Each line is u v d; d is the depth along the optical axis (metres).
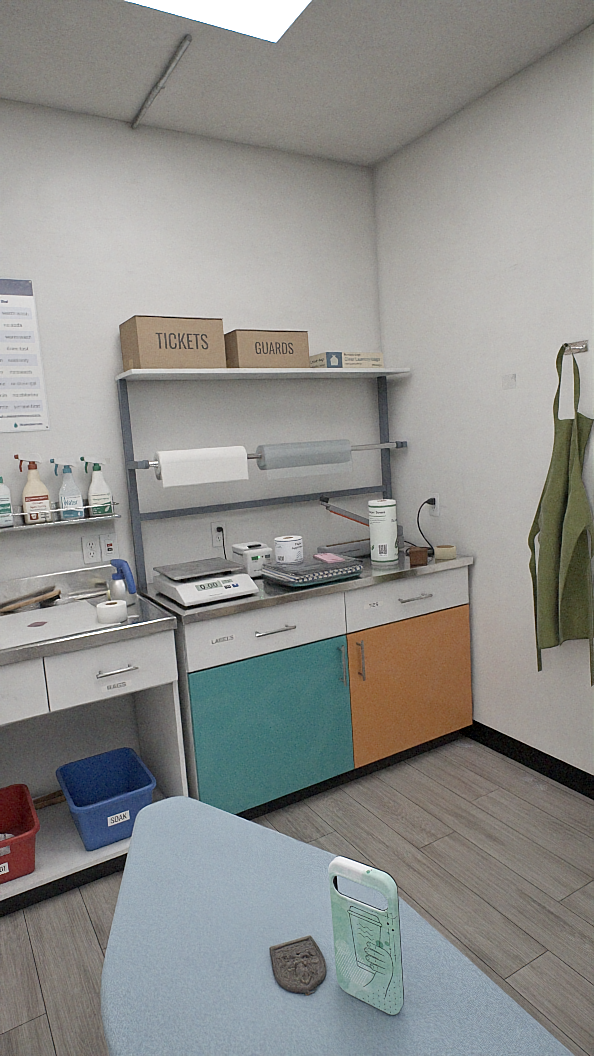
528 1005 1.659
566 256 2.344
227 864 0.929
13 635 2.115
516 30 2.160
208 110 2.547
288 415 3.080
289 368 2.766
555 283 2.397
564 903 2.001
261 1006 0.692
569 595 2.416
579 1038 1.562
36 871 2.153
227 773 2.400
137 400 2.711
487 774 2.771
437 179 2.838
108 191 2.580
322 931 0.792
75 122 2.497
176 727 2.307
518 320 2.562
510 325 2.598
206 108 2.531
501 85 2.492
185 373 2.543
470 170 2.674
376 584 2.677
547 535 2.428
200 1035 0.663
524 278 2.512
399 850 2.306
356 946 0.681
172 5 1.924
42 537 2.567
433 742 3.016
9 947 1.971
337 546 3.002
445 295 2.885
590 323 2.296
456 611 2.922
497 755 2.925
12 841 2.071
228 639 2.353
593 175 2.217
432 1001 0.685
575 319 2.345
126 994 0.719
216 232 2.821
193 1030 0.669
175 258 2.740
